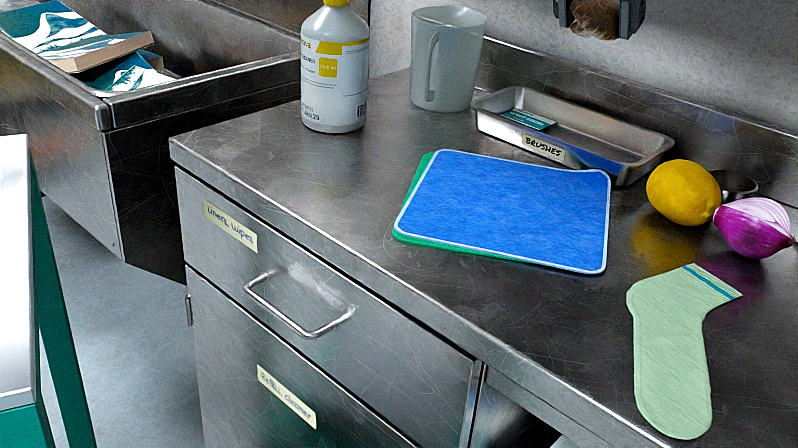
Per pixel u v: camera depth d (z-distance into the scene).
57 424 1.663
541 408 0.667
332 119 0.991
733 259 0.791
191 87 1.125
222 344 1.066
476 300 0.695
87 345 1.897
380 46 1.362
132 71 1.475
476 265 0.747
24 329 0.574
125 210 1.124
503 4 1.137
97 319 1.989
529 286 0.721
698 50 0.948
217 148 0.942
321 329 0.817
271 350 0.961
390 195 0.864
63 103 1.101
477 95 1.172
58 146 1.197
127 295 2.088
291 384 0.954
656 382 0.609
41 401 0.558
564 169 0.943
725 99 0.945
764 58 0.895
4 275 0.632
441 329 0.694
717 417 0.582
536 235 0.797
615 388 0.603
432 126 1.051
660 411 0.580
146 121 1.090
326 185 0.875
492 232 0.796
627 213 0.864
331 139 0.990
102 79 1.487
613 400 0.591
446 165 0.934
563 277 0.739
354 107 0.994
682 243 0.813
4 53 1.212
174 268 1.245
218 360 1.096
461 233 0.790
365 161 0.938
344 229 0.791
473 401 0.715
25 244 0.675
